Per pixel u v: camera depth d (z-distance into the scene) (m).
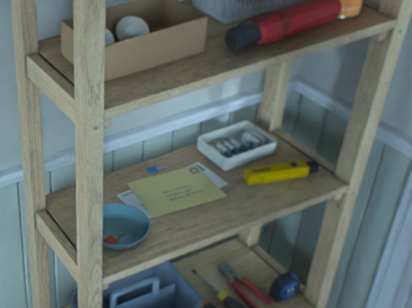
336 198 1.595
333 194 1.563
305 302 1.819
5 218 1.683
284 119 1.918
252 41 1.261
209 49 1.299
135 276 1.799
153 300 1.741
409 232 1.645
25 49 1.334
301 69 1.828
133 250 1.449
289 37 1.312
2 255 1.746
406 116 1.579
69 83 1.239
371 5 1.392
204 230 1.482
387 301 1.776
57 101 1.261
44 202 1.571
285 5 1.421
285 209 1.520
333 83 1.743
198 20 1.247
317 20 1.307
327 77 1.755
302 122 1.882
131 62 1.234
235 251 1.984
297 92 1.866
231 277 1.889
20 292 1.847
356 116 1.493
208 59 1.268
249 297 1.829
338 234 1.660
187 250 1.455
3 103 1.500
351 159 1.542
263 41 1.278
